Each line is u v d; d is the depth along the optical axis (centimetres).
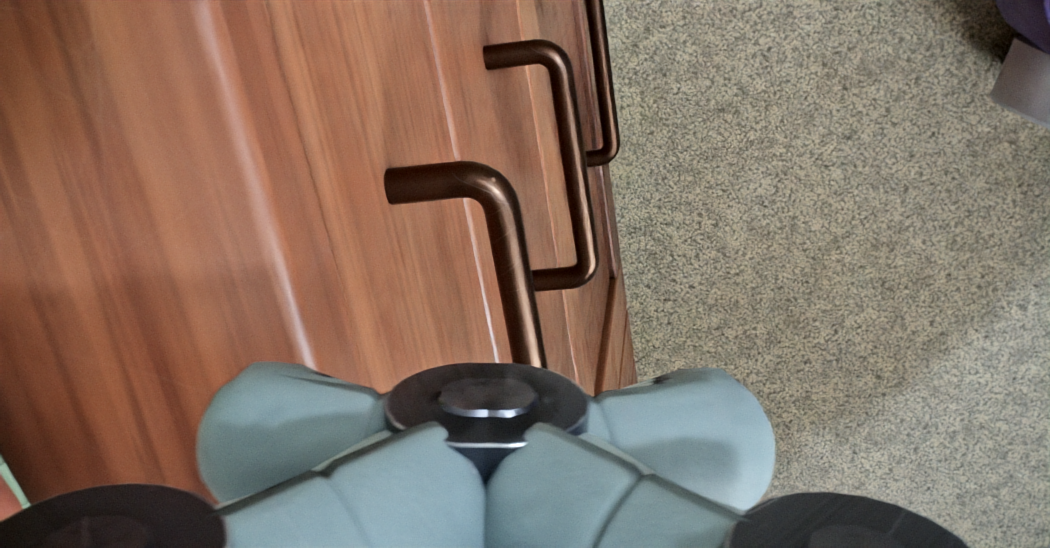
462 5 39.2
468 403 8.5
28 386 20.2
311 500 7.1
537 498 7.6
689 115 95.5
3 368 20.1
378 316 26.7
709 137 96.2
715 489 8.8
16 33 16.8
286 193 18.4
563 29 72.3
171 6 16.2
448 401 8.5
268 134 17.8
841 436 108.7
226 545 6.5
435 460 7.8
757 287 102.4
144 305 18.9
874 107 92.8
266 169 17.7
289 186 18.5
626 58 94.0
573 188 44.1
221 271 18.3
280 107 18.4
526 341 29.6
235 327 18.8
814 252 99.8
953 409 105.4
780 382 106.8
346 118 25.6
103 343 19.4
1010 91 80.8
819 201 97.5
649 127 96.6
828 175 96.2
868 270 99.9
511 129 46.7
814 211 98.0
